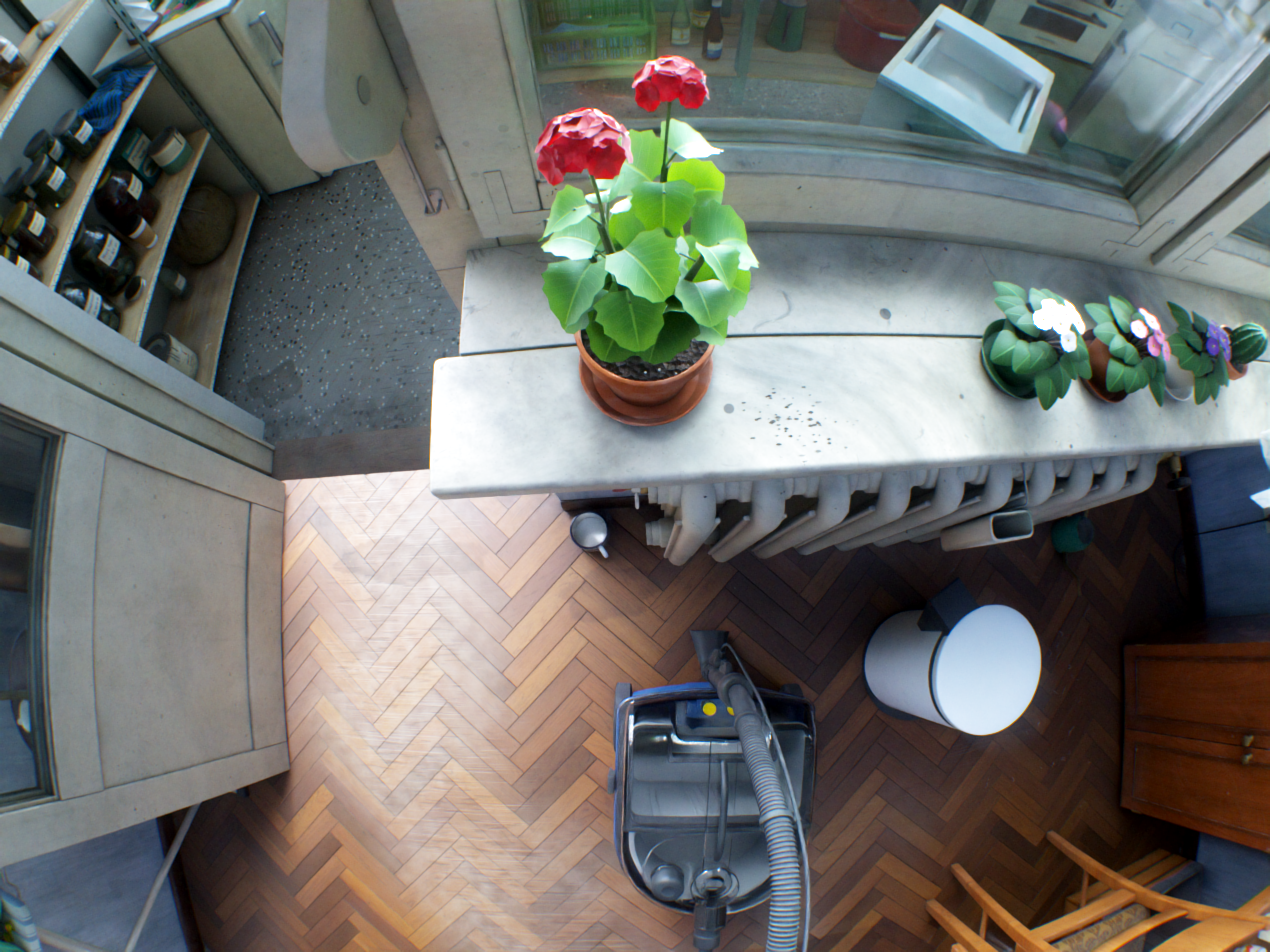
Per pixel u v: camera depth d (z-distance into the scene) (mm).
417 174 483
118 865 964
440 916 1234
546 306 621
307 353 1587
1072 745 1312
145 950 916
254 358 1589
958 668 970
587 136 228
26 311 592
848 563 1449
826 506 778
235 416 1384
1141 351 551
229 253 1562
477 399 599
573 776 1335
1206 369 512
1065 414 595
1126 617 1391
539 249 638
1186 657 1048
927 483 798
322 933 1199
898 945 1197
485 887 1260
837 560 1449
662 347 426
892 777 1320
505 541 1464
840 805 1307
